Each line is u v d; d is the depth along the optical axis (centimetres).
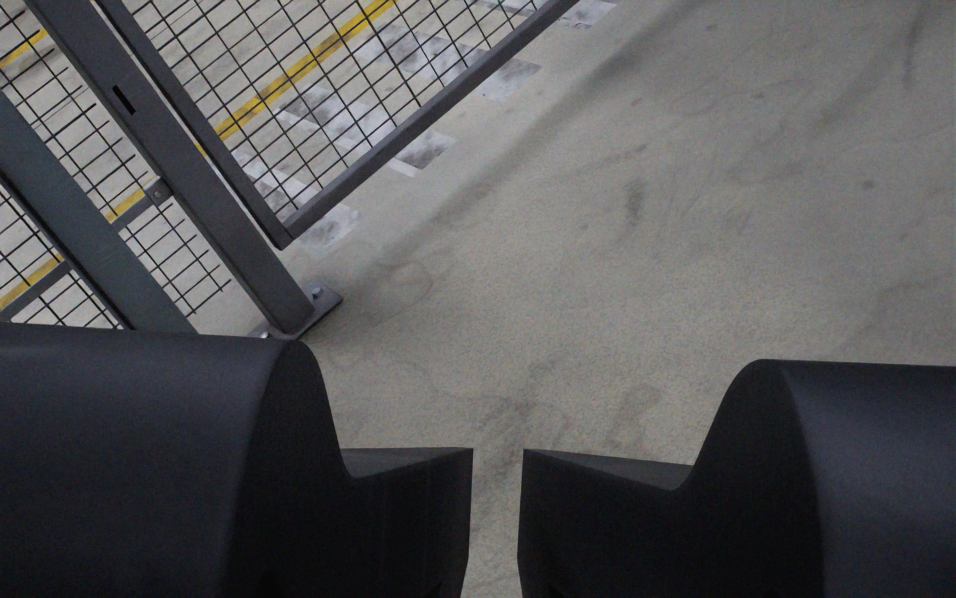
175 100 191.8
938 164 172.0
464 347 188.6
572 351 177.6
